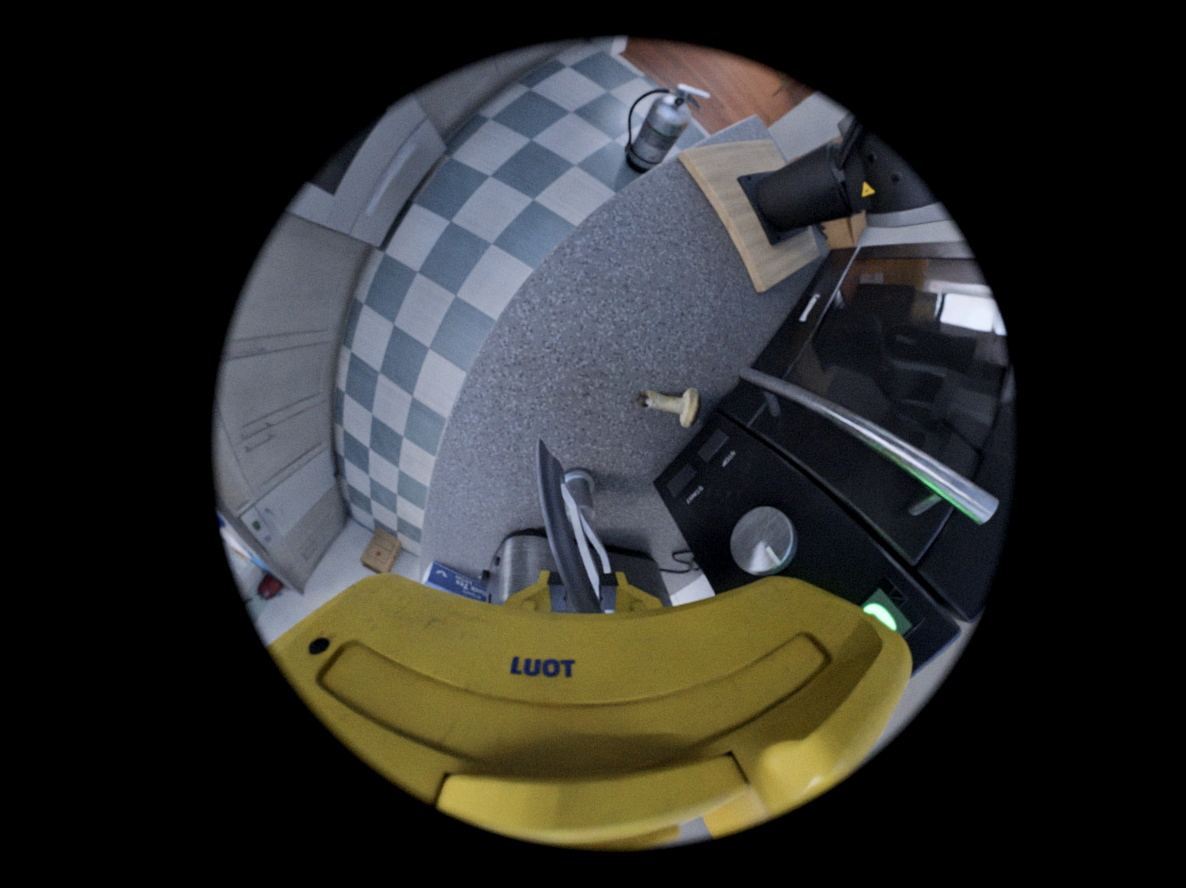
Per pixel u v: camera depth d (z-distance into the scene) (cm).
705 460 17.4
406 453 94.3
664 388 18.9
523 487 20.5
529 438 18.2
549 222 60.5
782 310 16.9
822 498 8.5
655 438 21.4
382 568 91.4
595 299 13.8
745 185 7.7
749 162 6.3
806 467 10.3
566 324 14.4
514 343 14.0
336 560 62.9
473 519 21.1
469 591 24.9
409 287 54.0
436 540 21.4
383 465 91.2
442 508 19.3
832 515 7.5
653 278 13.7
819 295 12.4
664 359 17.5
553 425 18.2
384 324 56.8
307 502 41.0
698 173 7.7
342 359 51.4
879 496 5.4
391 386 73.7
